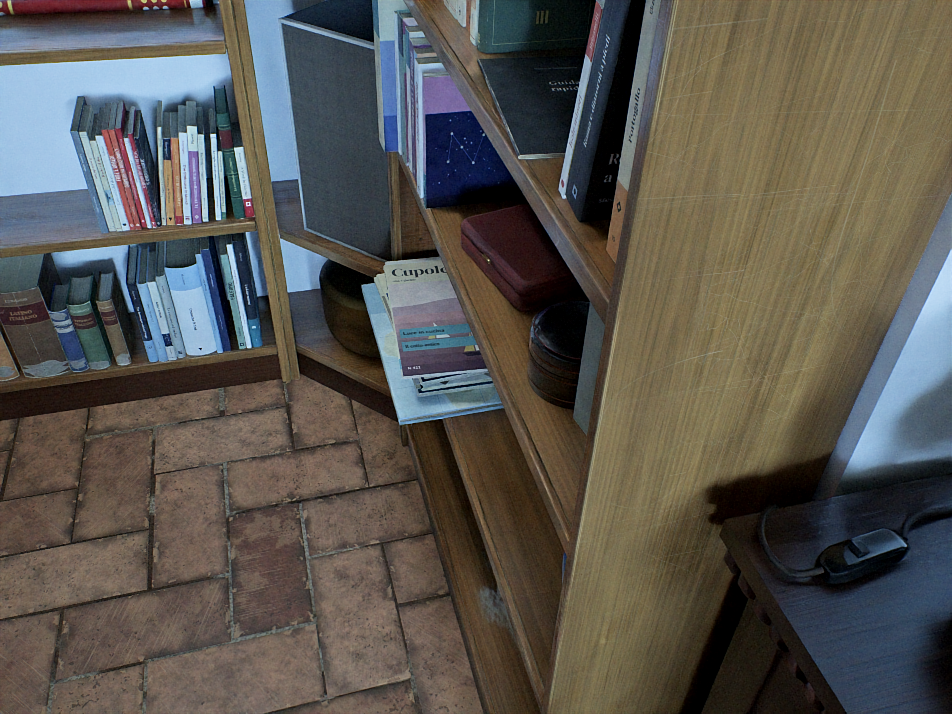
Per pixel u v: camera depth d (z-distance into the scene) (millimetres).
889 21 414
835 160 462
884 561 566
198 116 1528
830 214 487
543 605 959
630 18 483
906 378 586
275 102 1650
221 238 1670
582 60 835
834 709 510
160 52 1351
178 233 1559
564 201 626
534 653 912
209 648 1356
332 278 1688
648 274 479
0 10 1404
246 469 1651
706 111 419
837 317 548
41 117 1556
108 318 1648
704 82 408
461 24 914
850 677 515
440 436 1597
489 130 740
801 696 648
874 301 547
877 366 590
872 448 632
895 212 500
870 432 618
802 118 438
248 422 1751
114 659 1338
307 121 1442
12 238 1515
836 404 610
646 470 601
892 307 556
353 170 1445
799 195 471
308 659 1346
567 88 780
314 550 1507
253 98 1432
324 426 1749
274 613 1407
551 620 944
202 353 1758
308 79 1387
